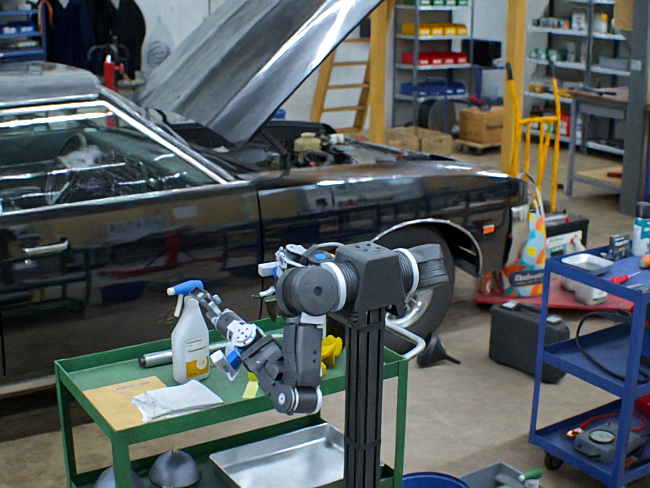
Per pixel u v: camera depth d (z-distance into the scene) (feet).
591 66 31.658
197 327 7.656
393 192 13.844
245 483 8.306
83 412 13.011
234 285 12.677
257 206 12.681
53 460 11.649
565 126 32.934
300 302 6.171
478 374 14.409
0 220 10.922
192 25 29.183
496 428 12.655
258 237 12.723
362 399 6.756
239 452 8.660
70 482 8.042
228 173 14.355
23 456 11.710
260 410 7.259
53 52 26.671
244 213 12.580
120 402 7.335
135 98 16.862
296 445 8.981
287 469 8.561
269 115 13.321
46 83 12.110
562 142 34.599
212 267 12.422
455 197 14.479
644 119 23.210
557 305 16.542
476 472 10.777
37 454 11.781
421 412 13.156
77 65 26.935
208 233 12.320
